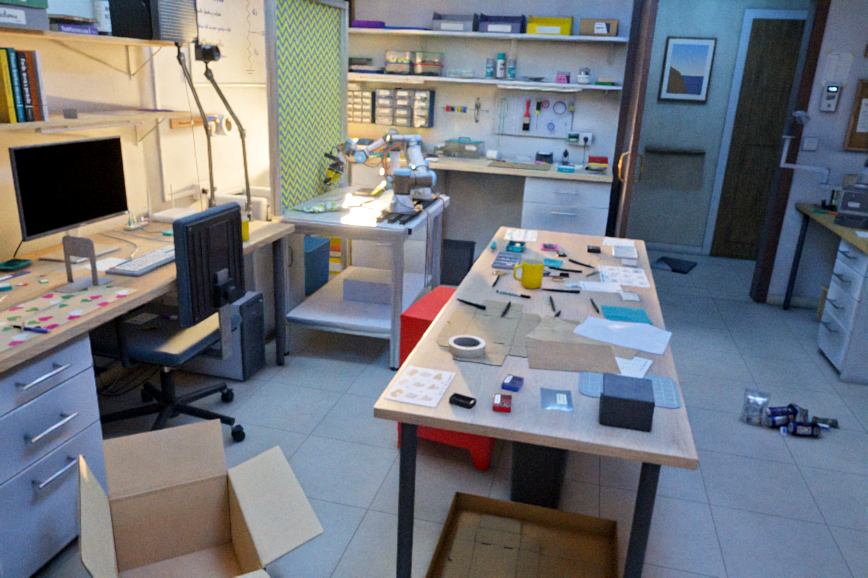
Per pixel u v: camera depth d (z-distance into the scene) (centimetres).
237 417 288.2
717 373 356.5
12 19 209.1
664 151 576.5
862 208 370.4
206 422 202.0
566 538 221.6
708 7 546.3
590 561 211.5
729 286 514.4
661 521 233.2
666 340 194.9
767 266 469.5
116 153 265.4
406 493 158.4
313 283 449.8
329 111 386.4
